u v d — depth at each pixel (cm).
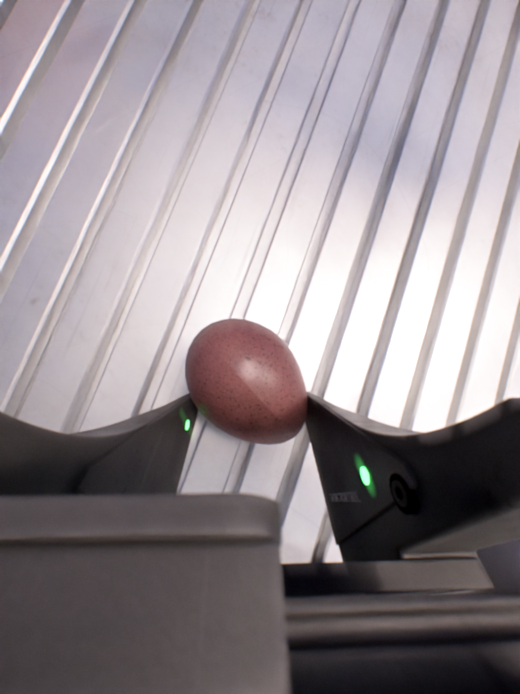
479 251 19.1
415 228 19.4
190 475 15.2
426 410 17.6
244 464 16.3
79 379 14.7
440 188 19.0
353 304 17.4
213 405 10.5
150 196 16.0
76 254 15.3
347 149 19.5
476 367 18.4
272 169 17.2
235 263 16.4
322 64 18.3
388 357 17.5
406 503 5.3
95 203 15.5
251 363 10.3
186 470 16.3
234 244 16.5
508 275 19.3
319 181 17.7
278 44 17.9
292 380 11.2
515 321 19.8
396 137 20.1
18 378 14.4
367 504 7.1
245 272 16.5
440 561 5.7
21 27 15.6
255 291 16.5
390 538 6.1
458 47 20.1
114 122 16.0
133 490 7.0
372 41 19.0
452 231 18.9
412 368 17.7
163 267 15.8
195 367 10.8
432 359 17.9
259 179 17.1
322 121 18.0
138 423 7.9
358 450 7.5
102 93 16.0
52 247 15.0
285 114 17.6
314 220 17.4
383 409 17.2
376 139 18.5
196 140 17.9
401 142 19.2
